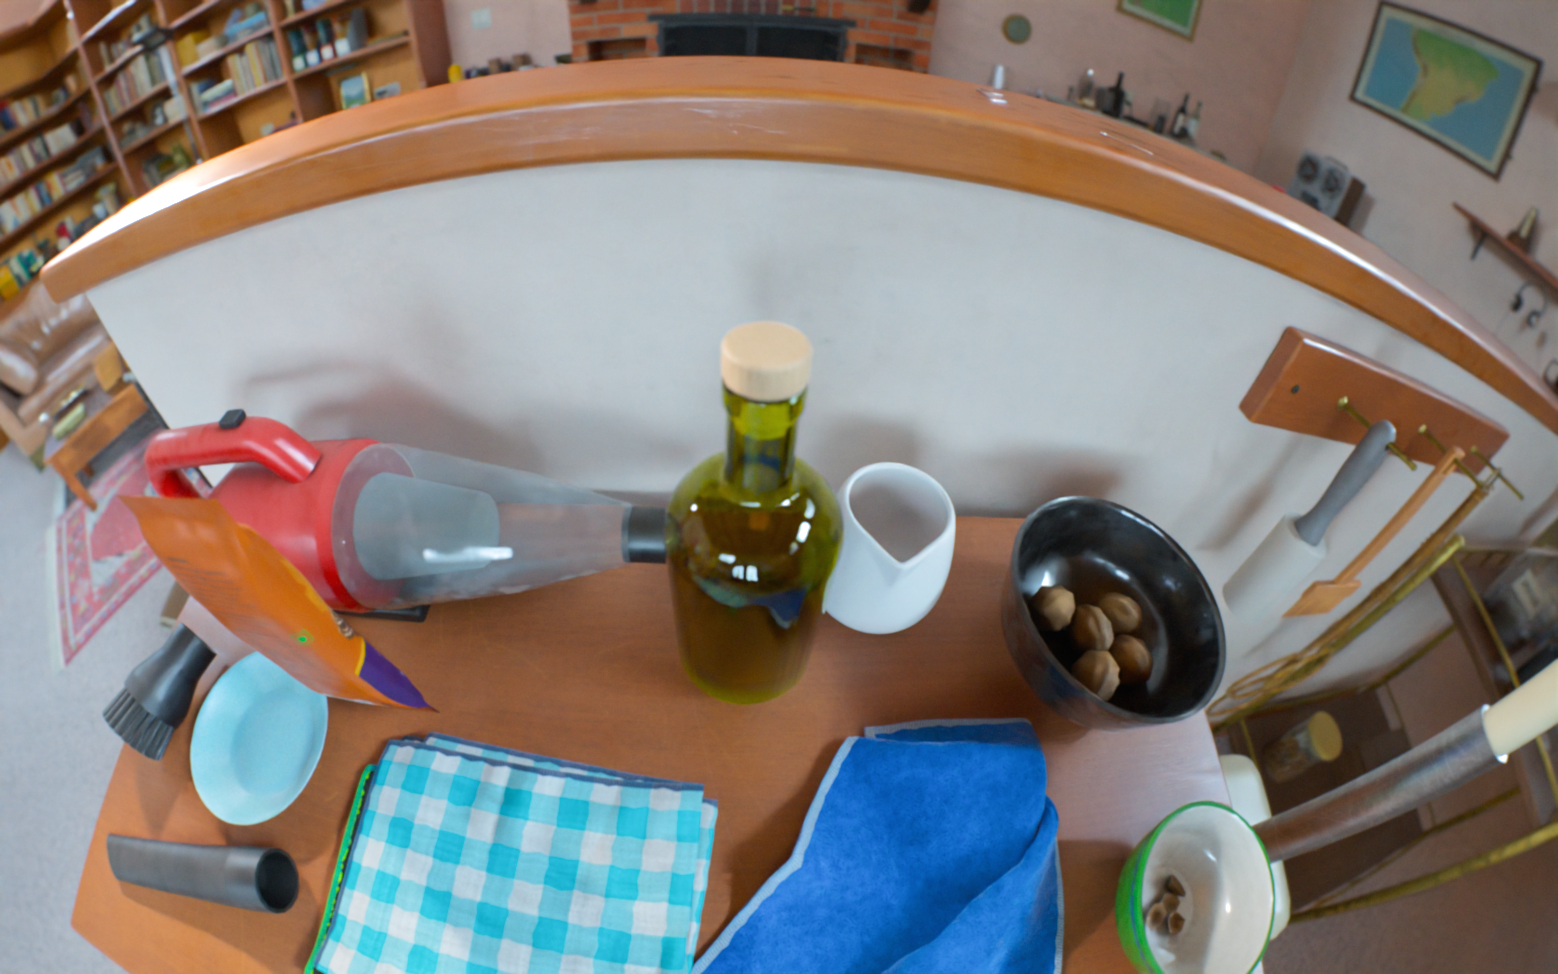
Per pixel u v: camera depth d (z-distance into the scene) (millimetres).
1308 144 1815
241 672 286
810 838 244
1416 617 601
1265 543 343
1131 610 294
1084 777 270
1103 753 278
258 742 269
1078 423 343
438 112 196
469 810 245
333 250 259
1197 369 294
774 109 196
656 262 277
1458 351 194
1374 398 255
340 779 266
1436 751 129
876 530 365
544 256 273
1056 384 321
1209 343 277
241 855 201
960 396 336
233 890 188
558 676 317
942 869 239
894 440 368
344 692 245
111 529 1370
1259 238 197
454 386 342
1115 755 276
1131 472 375
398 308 293
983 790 249
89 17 1216
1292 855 219
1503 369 182
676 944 208
